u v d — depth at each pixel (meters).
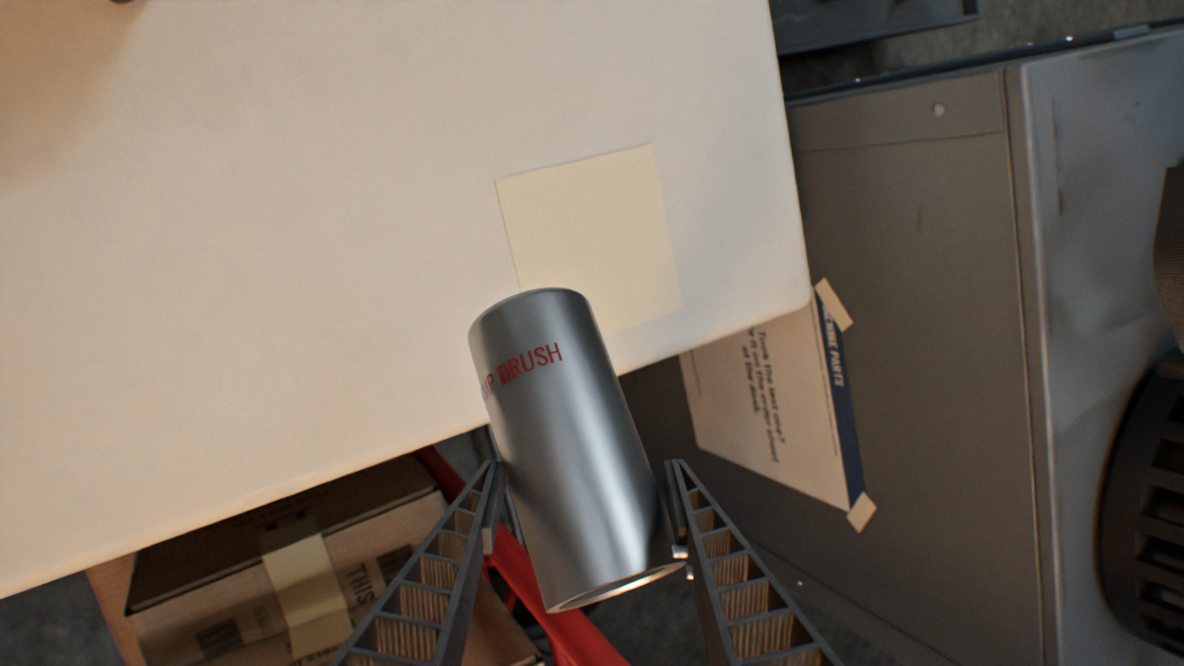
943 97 0.484
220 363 0.397
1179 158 0.518
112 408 0.377
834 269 0.625
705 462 0.923
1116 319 0.507
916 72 0.672
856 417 0.654
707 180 0.517
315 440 0.424
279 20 0.389
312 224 0.409
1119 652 0.567
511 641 0.570
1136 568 0.501
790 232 0.554
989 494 0.547
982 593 0.581
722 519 0.161
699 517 0.164
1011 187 0.463
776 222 0.547
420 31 0.421
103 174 0.363
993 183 0.473
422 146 0.430
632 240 0.496
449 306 0.448
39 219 0.354
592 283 0.487
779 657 0.117
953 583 0.606
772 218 0.545
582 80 0.467
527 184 0.459
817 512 0.745
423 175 0.432
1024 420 0.503
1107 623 0.553
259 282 0.401
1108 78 0.471
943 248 0.522
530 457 0.179
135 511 0.388
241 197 0.392
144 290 0.377
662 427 1.000
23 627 0.994
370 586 0.658
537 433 0.180
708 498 0.170
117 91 0.361
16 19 0.340
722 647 0.120
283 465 0.418
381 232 0.426
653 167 0.496
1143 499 0.496
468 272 0.451
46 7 0.344
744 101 0.522
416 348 0.443
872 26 1.269
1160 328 0.533
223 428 0.402
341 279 0.419
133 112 0.366
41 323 0.359
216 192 0.386
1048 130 0.451
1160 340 0.535
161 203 0.376
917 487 0.612
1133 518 0.499
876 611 0.706
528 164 0.459
